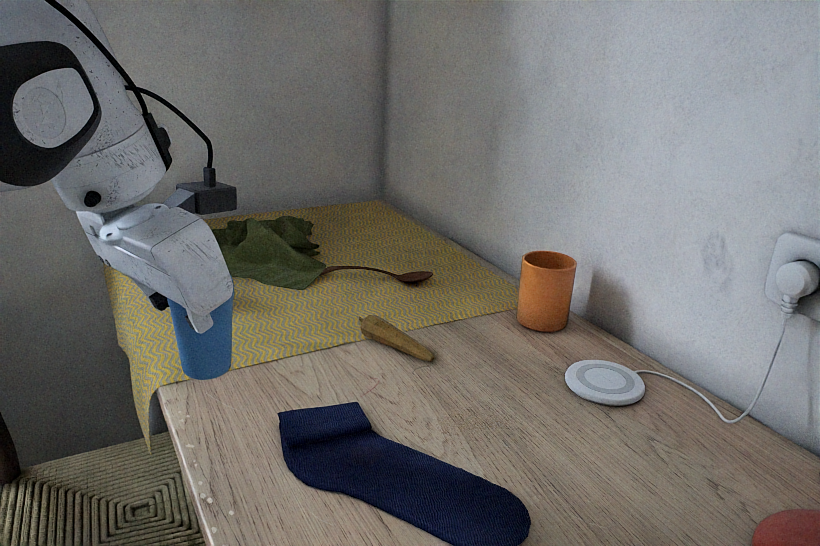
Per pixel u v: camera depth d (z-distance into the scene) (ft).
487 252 4.093
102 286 4.490
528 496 2.093
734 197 2.536
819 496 2.147
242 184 4.709
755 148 2.430
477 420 2.467
